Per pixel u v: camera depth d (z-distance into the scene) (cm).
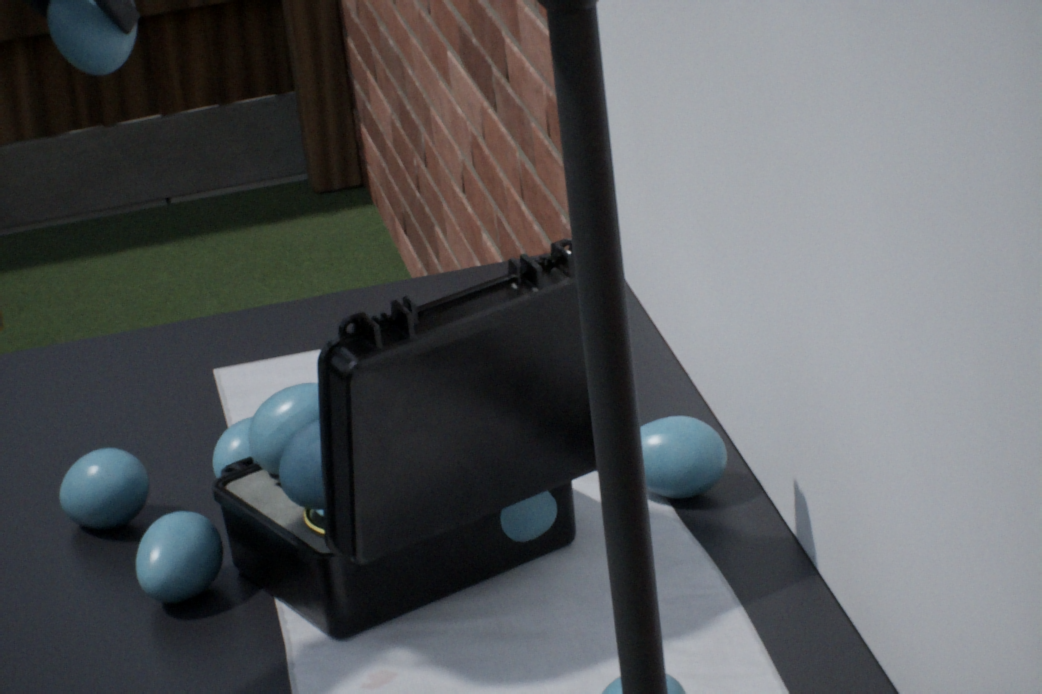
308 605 196.4
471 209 393.0
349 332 181.9
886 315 167.9
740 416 212.3
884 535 177.5
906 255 161.6
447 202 413.9
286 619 198.9
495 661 190.3
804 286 186.0
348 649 194.1
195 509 216.6
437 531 190.9
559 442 193.8
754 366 204.7
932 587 168.7
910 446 167.9
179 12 509.7
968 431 155.9
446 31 384.2
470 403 187.1
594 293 103.9
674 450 205.6
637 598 108.8
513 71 337.0
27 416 236.1
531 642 192.1
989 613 158.2
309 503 195.2
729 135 199.3
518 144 344.2
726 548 201.2
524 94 332.6
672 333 231.9
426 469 187.6
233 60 514.9
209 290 478.5
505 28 339.0
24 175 514.1
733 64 194.3
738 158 197.9
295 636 196.6
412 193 449.7
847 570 188.4
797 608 192.3
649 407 223.9
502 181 360.9
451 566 198.0
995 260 145.9
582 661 189.0
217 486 203.6
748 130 193.5
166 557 199.7
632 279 244.9
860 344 174.9
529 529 200.1
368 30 466.7
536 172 334.6
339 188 514.6
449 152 401.1
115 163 517.0
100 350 247.1
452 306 185.2
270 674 192.3
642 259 238.8
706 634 190.4
